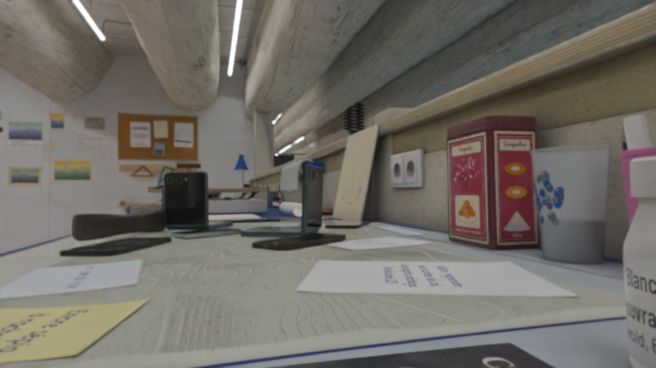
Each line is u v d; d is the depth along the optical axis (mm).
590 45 488
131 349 208
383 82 4121
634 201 354
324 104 5415
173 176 910
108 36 4118
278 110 4423
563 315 256
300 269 416
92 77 4403
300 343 211
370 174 1192
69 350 206
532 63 573
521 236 543
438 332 226
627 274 174
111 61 4651
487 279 359
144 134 4742
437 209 846
